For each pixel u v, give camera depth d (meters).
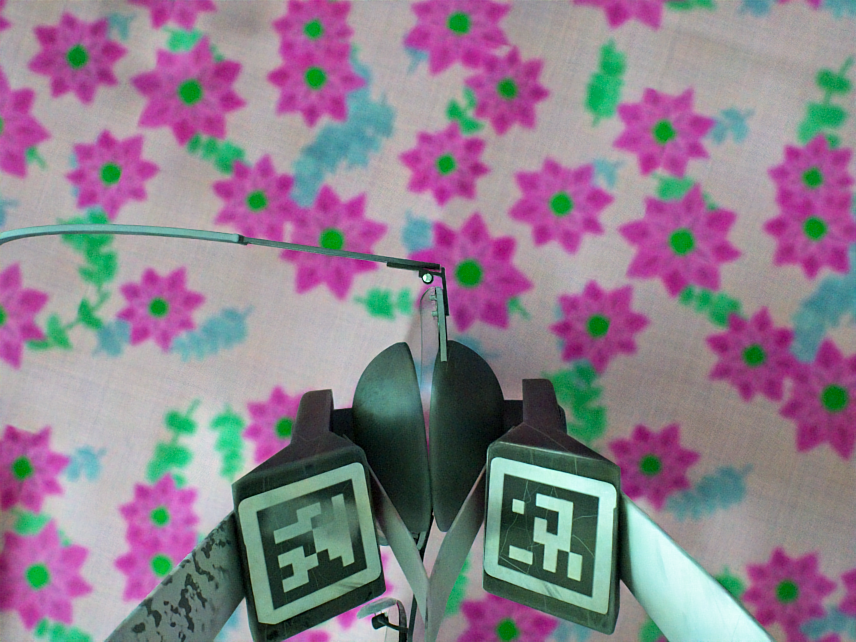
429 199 0.134
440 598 0.060
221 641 0.135
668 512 0.132
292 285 0.135
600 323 0.133
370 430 0.091
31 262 0.138
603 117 0.133
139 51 0.137
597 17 0.134
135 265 0.137
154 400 0.136
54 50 0.138
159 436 0.136
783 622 0.130
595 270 0.133
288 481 0.069
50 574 0.136
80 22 0.138
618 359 0.132
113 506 0.136
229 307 0.136
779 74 0.132
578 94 0.133
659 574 0.059
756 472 0.131
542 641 0.132
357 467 0.074
